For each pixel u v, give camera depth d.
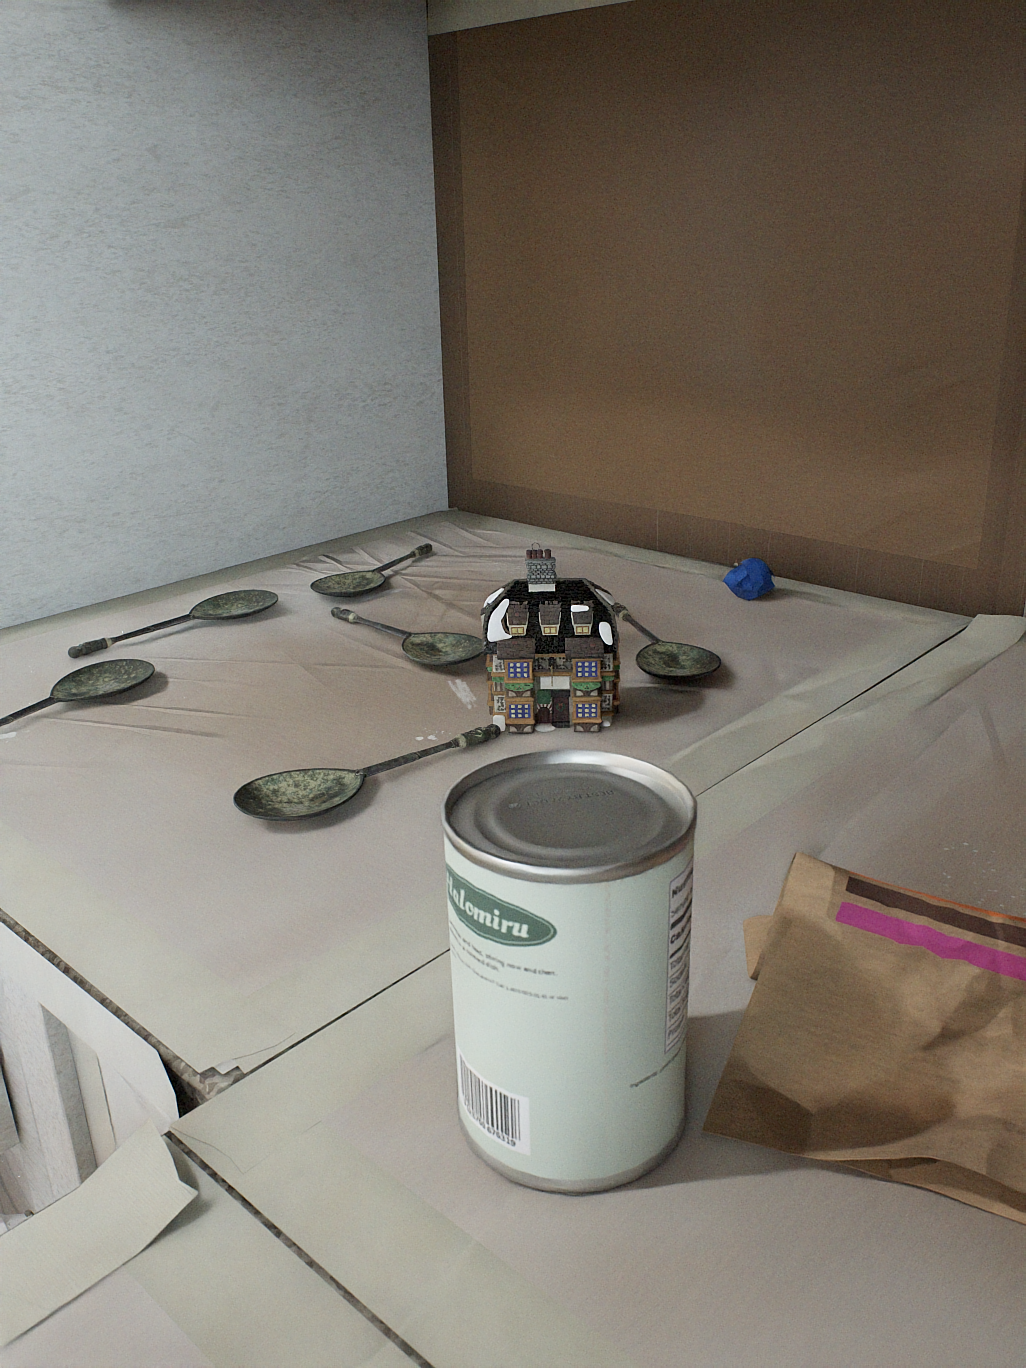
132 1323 0.315
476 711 0.694
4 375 0.819
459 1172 0.362
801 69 0.793
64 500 0.874
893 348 0.808
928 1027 0.383
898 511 0.842
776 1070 0.394
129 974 0.460
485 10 0.956
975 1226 0.337
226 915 0.499
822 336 0.842
